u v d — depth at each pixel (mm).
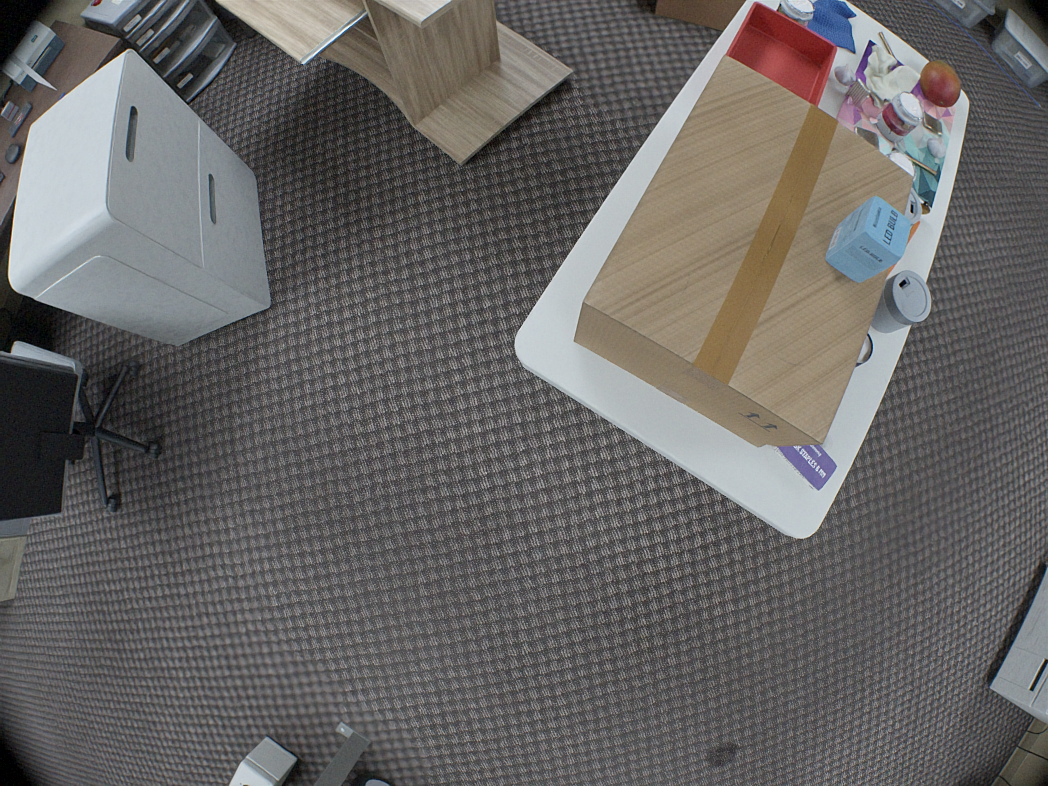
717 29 1775
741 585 1625
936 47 1791
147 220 1008
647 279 694
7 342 1730
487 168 1739
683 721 1591
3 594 1542
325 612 1633
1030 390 1657
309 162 1753
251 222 1642
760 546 1634
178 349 1707
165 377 1700
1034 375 1661
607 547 1641
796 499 916
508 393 1680
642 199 704
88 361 1712
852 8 1005
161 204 1077
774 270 693
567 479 1659
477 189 1733
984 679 1564
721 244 697
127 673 1612
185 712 1601
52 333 1726
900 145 968
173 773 1575
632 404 933
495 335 1694
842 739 1568
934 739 1550
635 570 1635
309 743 1594
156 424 1687
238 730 1597
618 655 1614
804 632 1608
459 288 1707
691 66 1767
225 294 1443
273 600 1637
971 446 1645
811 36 916
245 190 1625
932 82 909
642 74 1765
